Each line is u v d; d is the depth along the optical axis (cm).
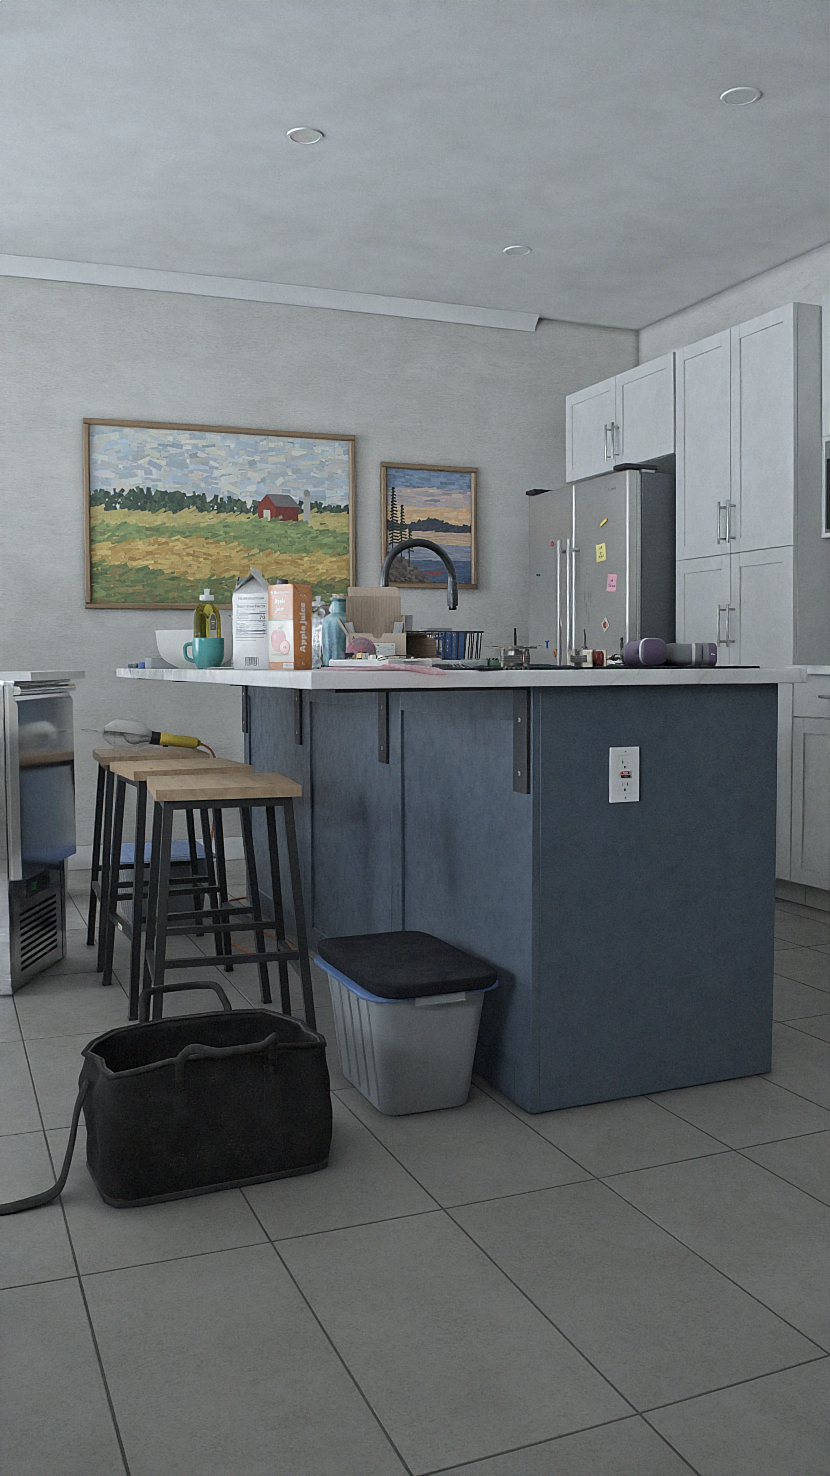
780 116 376.8
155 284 532.7
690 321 587.8
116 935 402.3
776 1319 162.5
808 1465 131.3
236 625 280.8
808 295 506.9
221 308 546.1
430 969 242.3
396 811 306.6
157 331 535.6
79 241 489.8
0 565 514.8
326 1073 214.4
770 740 258.3
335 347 568.0
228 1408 143.6
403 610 587.7
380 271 533.8
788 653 438.8
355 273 536.4
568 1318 164.0
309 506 565.8
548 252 509.0
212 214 462.4
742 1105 243.9
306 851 382.8
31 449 517.3
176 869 408.7
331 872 361.8
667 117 378.8
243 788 265.5
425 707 286.8
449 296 571.5
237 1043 230.5
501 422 603.3
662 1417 141.1
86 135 389.2
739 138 393.8
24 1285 172.9
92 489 527.1
